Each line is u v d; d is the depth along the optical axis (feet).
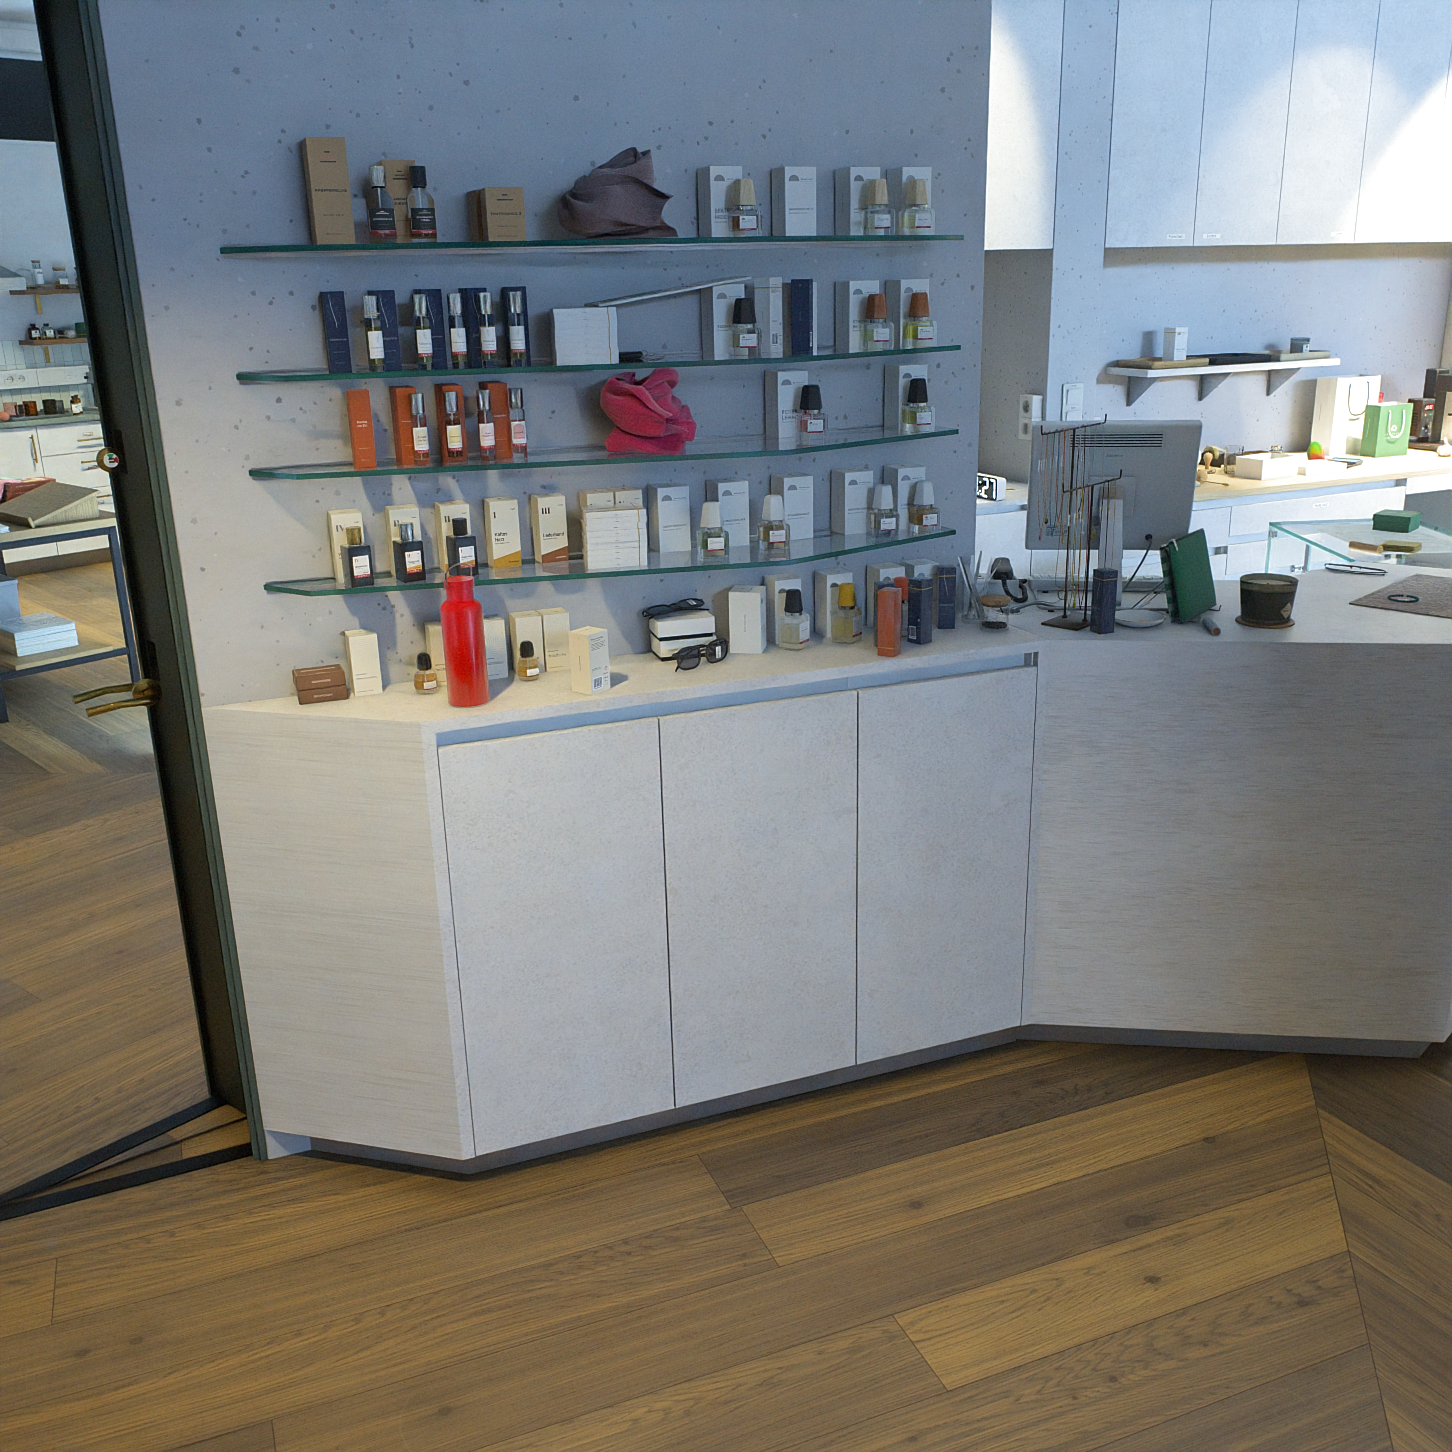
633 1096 9.057
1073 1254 8.110
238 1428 7.019
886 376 9.216
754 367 8.899
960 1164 8.946
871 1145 9.161
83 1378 7.364
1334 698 9.120
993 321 15.577
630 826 8.497
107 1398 7.228
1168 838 9.563
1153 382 16.857
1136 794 9.495
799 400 8.834
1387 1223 8.308
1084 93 14.114
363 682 8.330
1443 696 9.026
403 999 8.461
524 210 7.660
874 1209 8.538
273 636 8.237
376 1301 7.869
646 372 8.642
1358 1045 10.037
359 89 7.596
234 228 7.556
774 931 9.096
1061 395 15.000
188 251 7.503
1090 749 9.438
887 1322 7.622
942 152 8.973
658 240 7.758
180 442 7.752
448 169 7.881
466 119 7.843
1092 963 9.925
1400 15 15.538
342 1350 7.514
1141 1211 8.464
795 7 8.361
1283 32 14.937
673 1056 9.088
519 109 7.934
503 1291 7.923
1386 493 16.657
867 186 8.608
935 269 9.184
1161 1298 7.750
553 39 7.898
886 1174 8.865
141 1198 8.803
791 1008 9.320
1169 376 17.473
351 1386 7.268
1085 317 14.858
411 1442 6.910
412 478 8.285
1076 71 14.007
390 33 7.577
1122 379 17.179
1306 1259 8.025
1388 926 9.558
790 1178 8.848
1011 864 9.658
